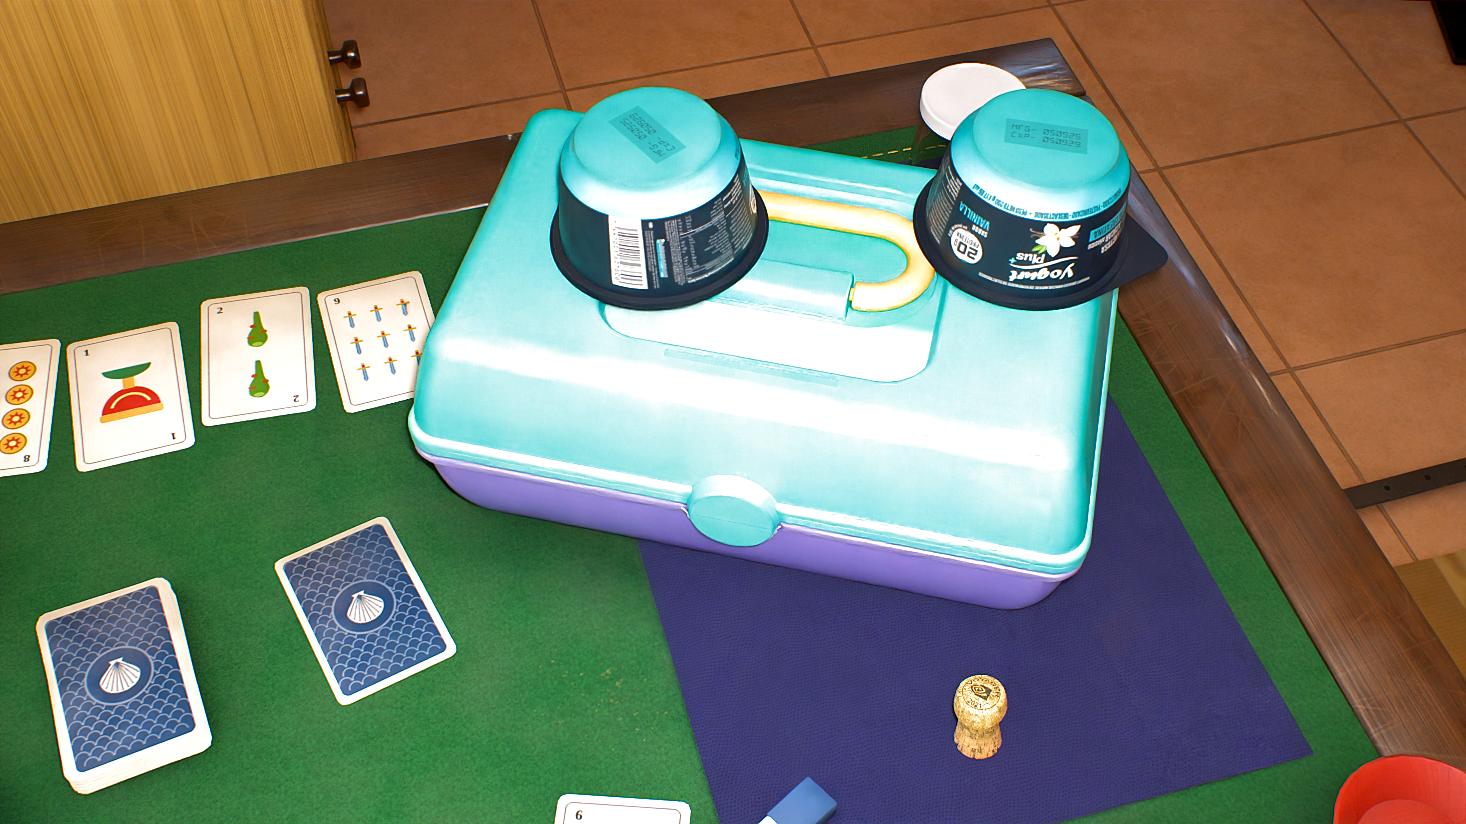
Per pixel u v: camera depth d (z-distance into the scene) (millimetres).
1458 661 1625
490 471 775
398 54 2210
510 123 2124
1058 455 698
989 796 739
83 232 962
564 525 833
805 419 713
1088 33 2257
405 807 734
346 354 904
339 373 896
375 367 899
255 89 1101
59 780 741
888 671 780
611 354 728
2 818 729
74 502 839
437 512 838
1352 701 775
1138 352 913
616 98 743
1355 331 1910
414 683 774
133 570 813
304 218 972
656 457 743
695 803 737
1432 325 1917
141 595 788
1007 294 748
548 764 749
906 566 767
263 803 735
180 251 953
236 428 871
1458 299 1945
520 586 810
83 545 822
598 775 745
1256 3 2304
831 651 786
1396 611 807
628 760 750
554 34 2242
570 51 2219
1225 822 735
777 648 786
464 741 755
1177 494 851
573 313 743
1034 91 751
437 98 2153
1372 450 1798
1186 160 2095
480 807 735
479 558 820
